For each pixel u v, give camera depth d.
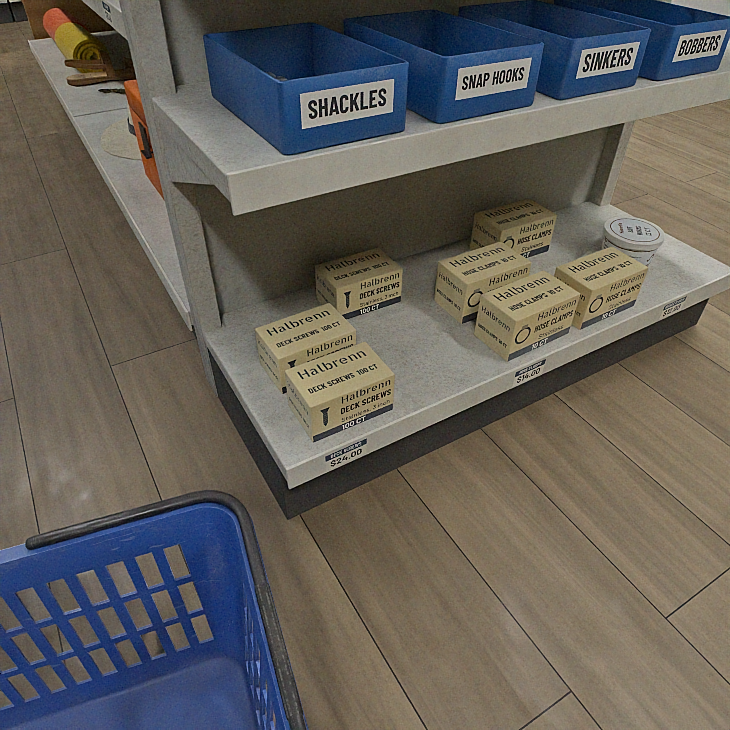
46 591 0.471
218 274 0.807
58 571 0.464
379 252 0.870
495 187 0.988
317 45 0.616
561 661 0.610
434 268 0.949
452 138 0.545
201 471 0.794
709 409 0.894
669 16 0.743
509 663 0.608
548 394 0.908
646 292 0.905
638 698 0.582
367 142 0.511
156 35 0.571
